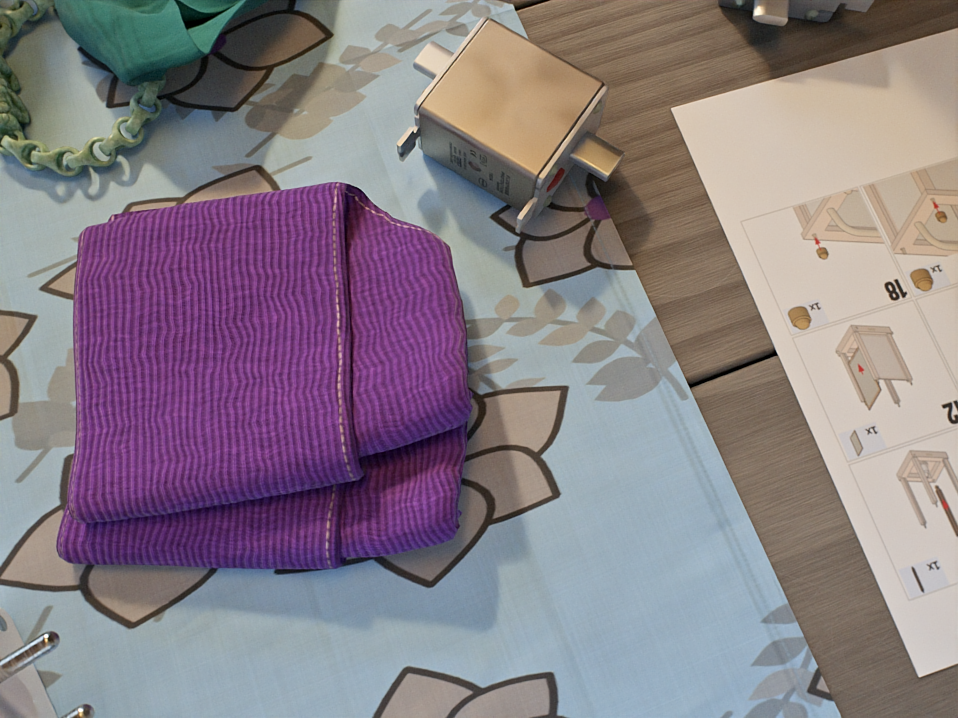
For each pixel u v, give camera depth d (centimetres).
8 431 26.8
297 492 24.7
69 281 28.3
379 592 25.5
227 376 25.0
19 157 28.7
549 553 26.0
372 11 31.5
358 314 26.0
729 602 25.6
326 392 24.3
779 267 28.8
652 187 29.7
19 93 30.3
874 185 29.8
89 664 24.8
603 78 30.9
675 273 28.8
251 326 25.6
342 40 31.1
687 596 25.6
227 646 25.0
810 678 25.0
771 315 28.3
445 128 26.9
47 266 28.4
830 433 27.2
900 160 30.1
